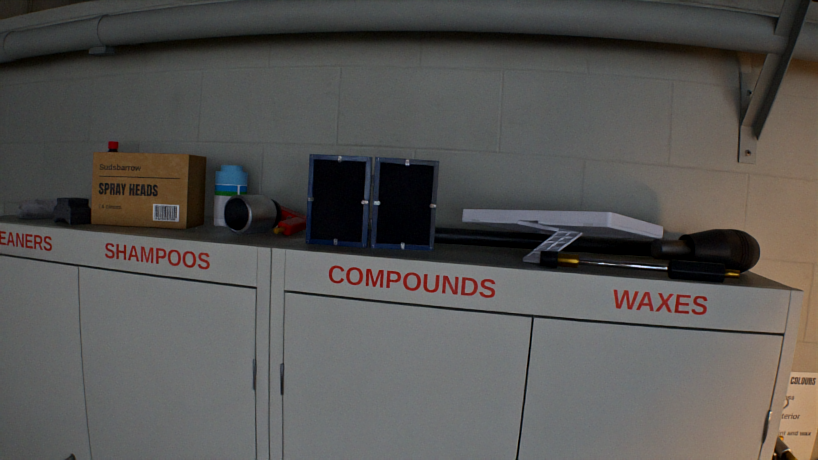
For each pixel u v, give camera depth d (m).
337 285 0.987
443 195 1.397
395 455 0.993
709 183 1.259
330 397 1.009
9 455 1.224
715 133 1.246
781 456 0.874
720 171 1.252
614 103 1.293
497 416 0.948
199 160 1.320
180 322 1.062
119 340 1.100
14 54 1.436
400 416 0.984
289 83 1.456
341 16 1.206
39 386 1.169
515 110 1.344
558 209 1.342
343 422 1.008
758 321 0.842
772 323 0.837
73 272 1.113
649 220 1.298
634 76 1.277
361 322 0.984
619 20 1.083
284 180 1.480
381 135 1.416
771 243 1.237
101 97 1.588
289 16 1.228
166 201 1.240
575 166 1.325
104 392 1.123
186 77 1.519
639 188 1.297
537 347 0.924
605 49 1.285
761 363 0.846
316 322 1.001
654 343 0.883
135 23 1.312
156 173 1.232
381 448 0.997
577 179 1.326
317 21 1.224
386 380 0.983
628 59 1.275
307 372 1.014
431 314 0.957
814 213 1.206
